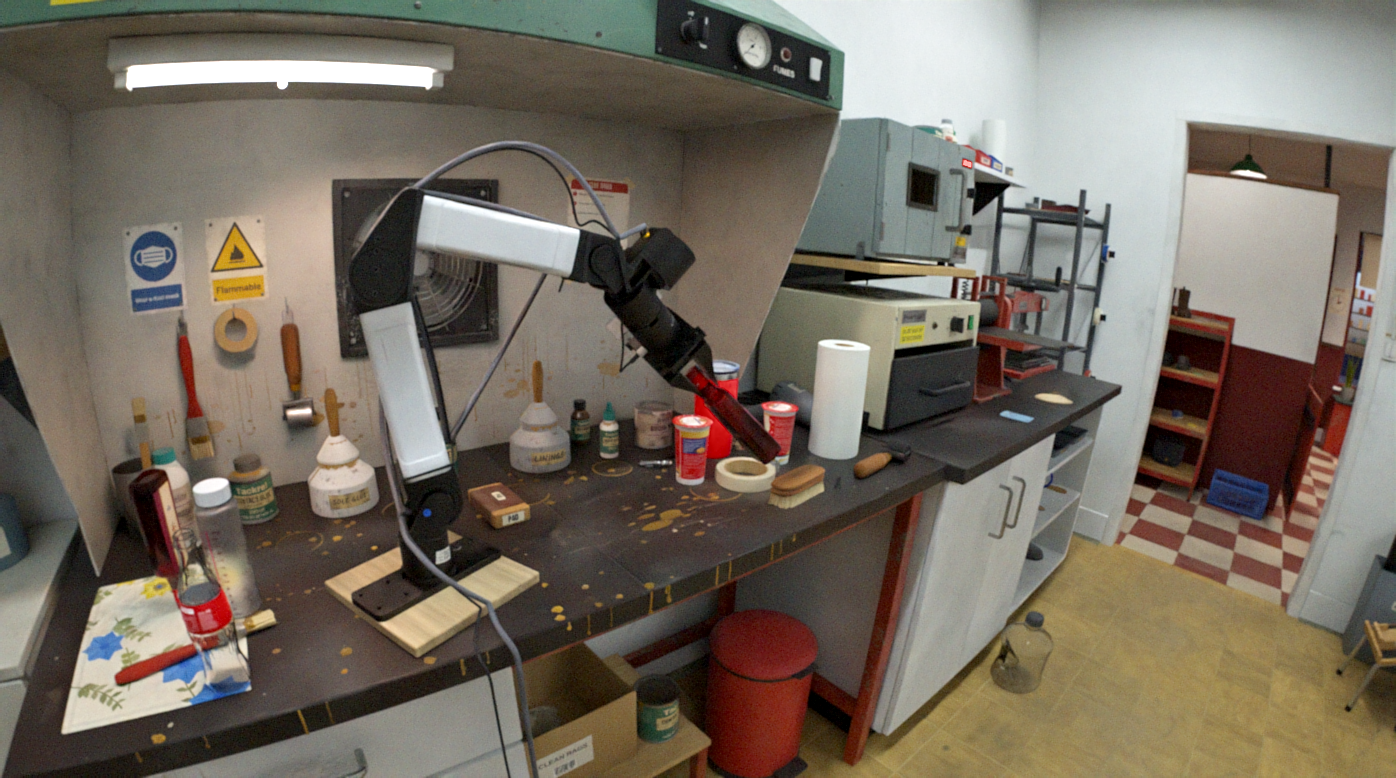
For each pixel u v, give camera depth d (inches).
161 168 26.76
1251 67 69.77
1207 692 63.35
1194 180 123.85
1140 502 125.99
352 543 30.92
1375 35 50.80
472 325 43.64
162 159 26.64
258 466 31.62
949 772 56.66
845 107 67.57
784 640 54.94
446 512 25.74
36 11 10.91
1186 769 51.69
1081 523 109.77
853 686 60.34
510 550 32.07
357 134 34.42
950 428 57.45
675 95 36.68
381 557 28.93
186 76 17.79
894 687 56.33
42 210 19.21
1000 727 62.63
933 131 71.04
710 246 50.95
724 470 42.33
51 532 25.75
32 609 19.10
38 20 11.10
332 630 23.58
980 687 69.77
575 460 45.24
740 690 52.80
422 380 24.38
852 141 51.27
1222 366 115.96
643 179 49.83
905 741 61.56
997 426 58.87
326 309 36.31
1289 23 61.98
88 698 15.68
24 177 16.67
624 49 27.39
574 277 26.41
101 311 26.30
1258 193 111.30
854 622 59.17
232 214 30.60
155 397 29.79
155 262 27.97
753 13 32.46
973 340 63.02
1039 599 88.89
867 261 54.15
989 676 71.73
